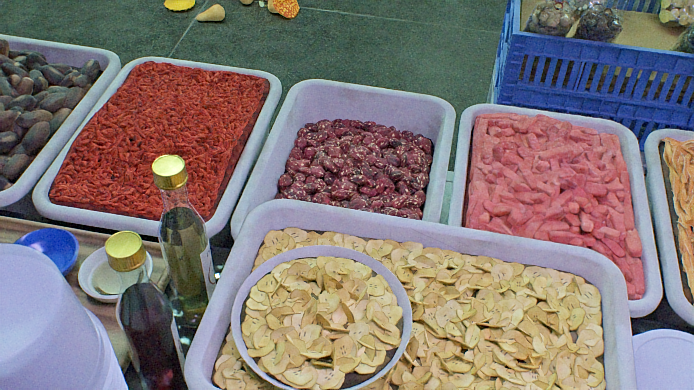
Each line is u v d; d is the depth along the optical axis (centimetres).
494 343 65.6
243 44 279.6
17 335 38.7
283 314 64.3
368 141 105.0
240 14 295.9
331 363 62.1
